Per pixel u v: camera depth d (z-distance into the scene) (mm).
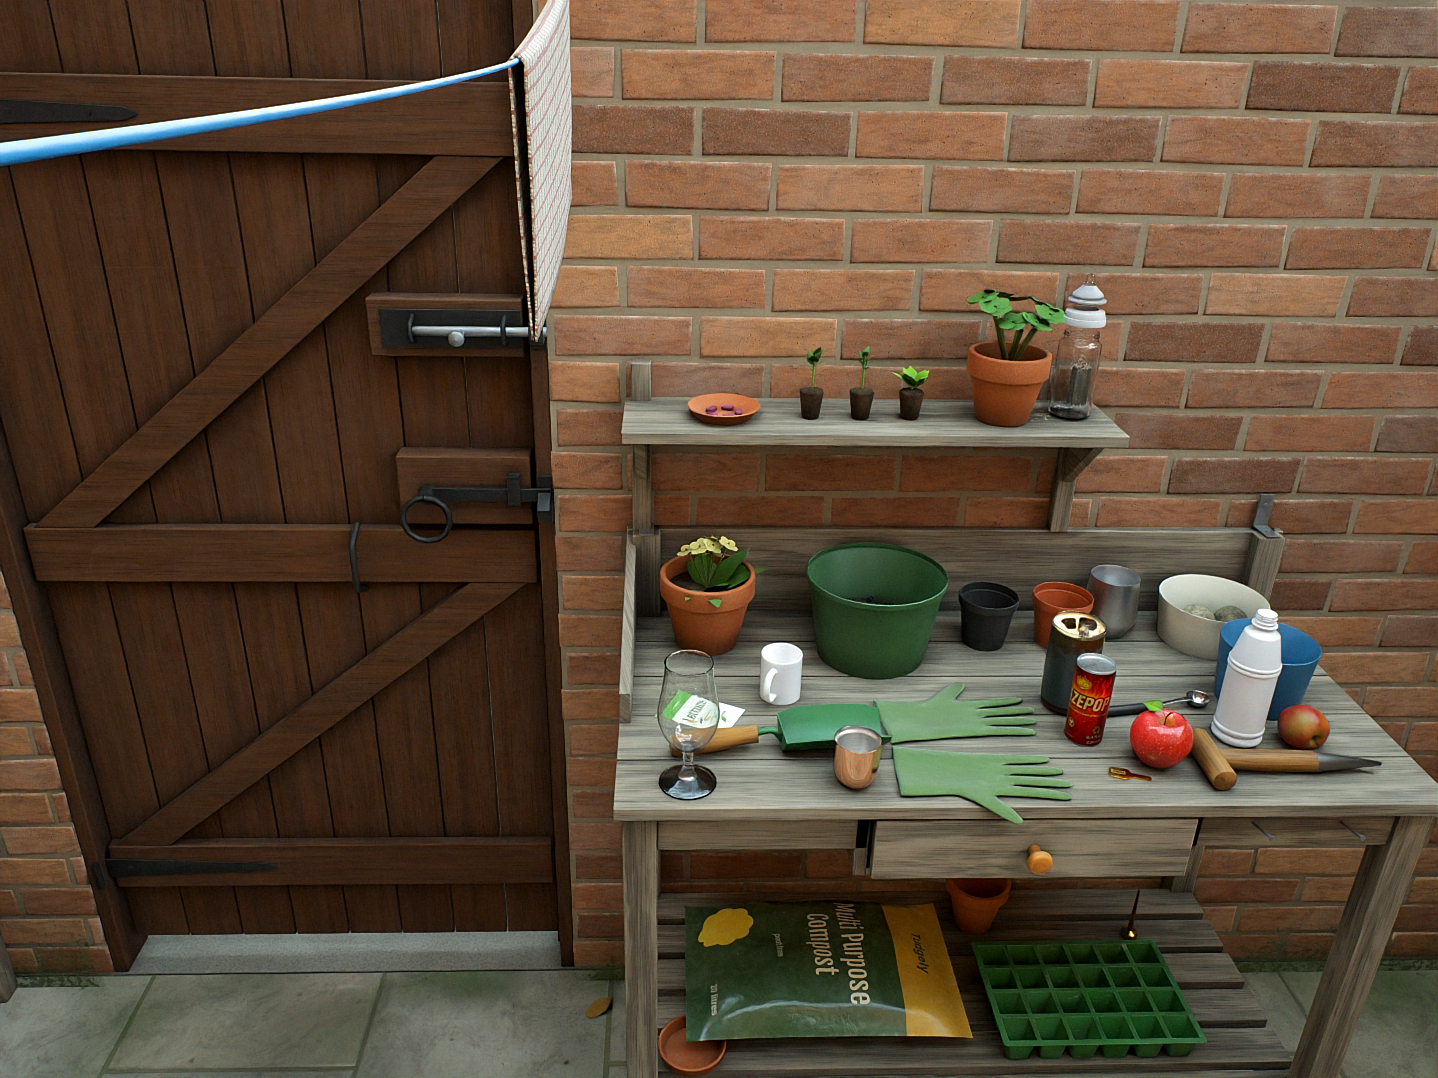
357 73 1585
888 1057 1793
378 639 1976
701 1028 1780
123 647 1966
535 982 2223
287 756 2048
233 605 1937
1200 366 1764
